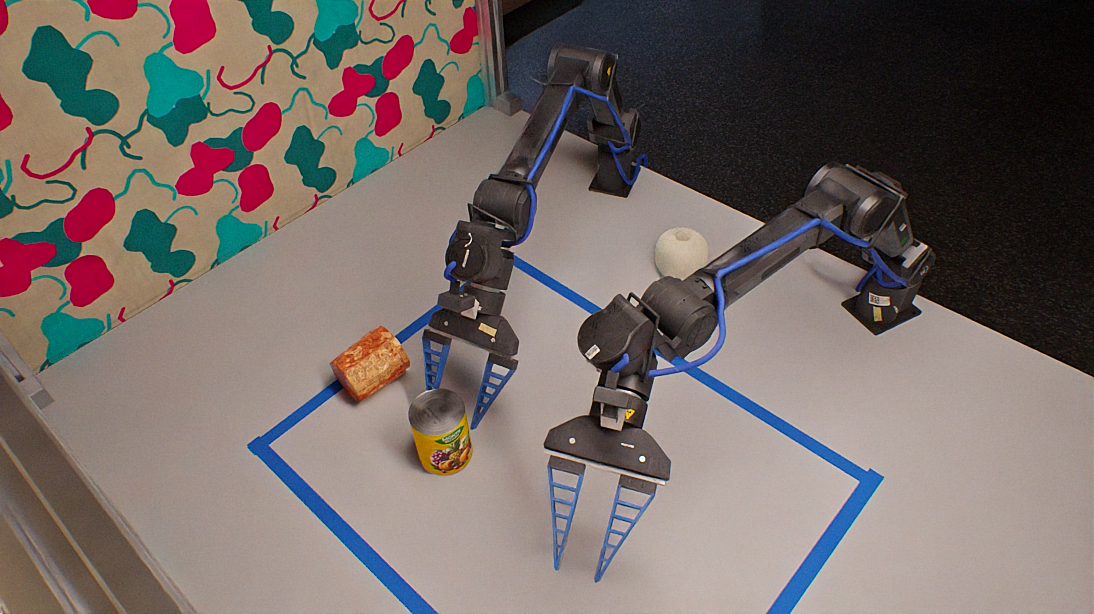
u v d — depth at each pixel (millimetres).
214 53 1171
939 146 2792
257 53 1226
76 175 1100
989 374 1130
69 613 233
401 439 1087
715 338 1199
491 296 999
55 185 1084
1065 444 1041
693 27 3514
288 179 1392
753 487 1013
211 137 1235
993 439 1051
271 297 1300
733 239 1362
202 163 1245
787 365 1156
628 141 1317
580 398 1126
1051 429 1059
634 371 788
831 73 3183
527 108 3075
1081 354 2088
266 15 1207
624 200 1451
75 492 262
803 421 1083
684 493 1010
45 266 1128
